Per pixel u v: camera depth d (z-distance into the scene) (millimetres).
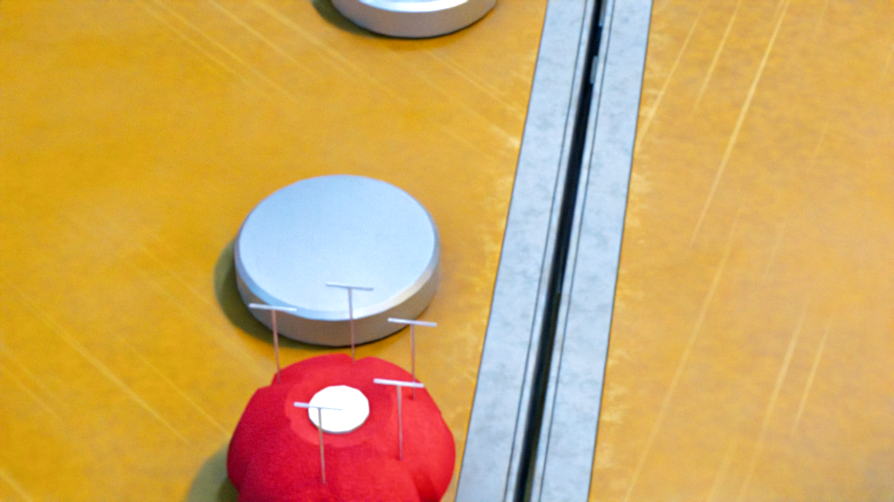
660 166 768
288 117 788
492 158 771
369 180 739
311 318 694
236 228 745
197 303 719
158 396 689
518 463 670
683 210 751
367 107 792
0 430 679
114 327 711
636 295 721
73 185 761
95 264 732
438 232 723
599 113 789
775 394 689
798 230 744
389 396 635
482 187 760
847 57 812
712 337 707
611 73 806
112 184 762
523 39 820
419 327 711
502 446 674
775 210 751
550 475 665
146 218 749
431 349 703
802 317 714
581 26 827
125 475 665
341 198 732
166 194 758
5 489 661
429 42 819
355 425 628
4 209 752
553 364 699
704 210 751
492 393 690
